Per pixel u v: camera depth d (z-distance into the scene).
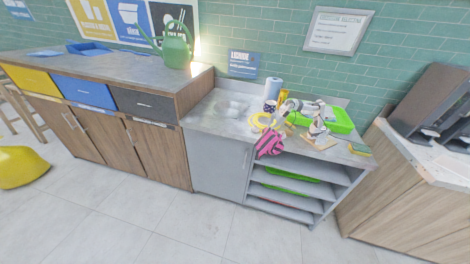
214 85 1.433
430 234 0.990
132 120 1.107
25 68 1.088
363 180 1.212
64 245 1.130
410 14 0.866
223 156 1.074
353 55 1.038
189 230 1.271
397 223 1.010
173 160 1.267
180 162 1.258
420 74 1.005
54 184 1.492
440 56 0.933
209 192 1.413
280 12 1.008
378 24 0.922
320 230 1.352
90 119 1.236
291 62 1.159
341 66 1.092
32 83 1.169
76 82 1.036
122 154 1.428
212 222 1.334
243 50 1.197
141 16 1.243
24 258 1.057
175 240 1.208
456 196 0.786
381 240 1.160
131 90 0.949
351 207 1.278
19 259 1.051
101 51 1.373
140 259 1.101
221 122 0.984
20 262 1.040
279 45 1.116
